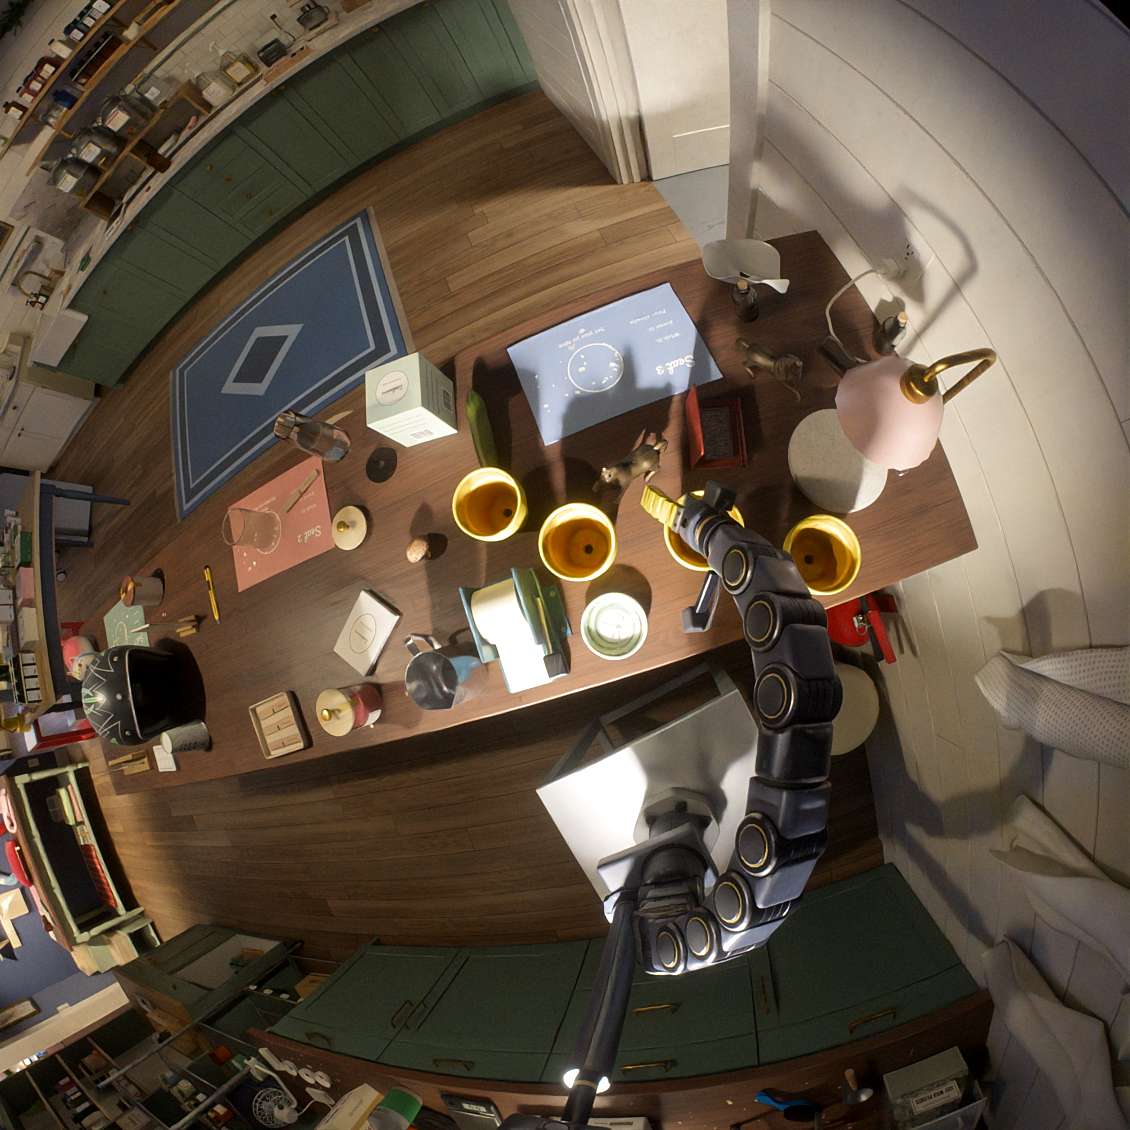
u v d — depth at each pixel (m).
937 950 0.768
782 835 0.279
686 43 0.816
